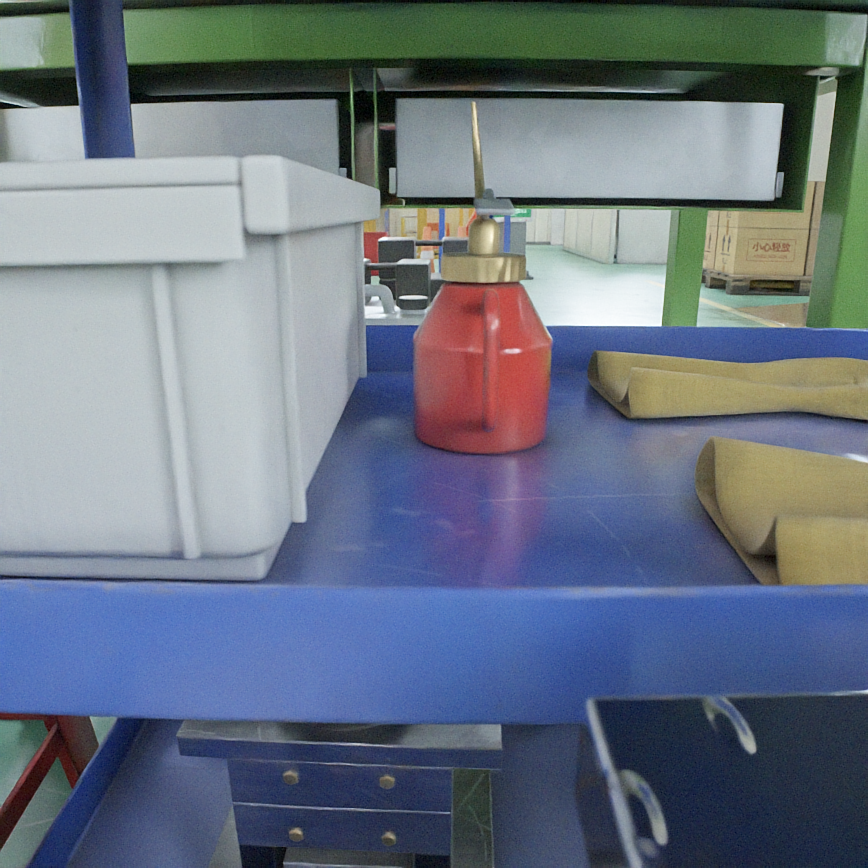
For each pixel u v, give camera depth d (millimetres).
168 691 195
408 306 1074
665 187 730
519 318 395
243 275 228
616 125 712
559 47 643
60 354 232
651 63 658
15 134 720
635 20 634
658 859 111
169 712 197
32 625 189
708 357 607
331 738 425
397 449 415
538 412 412
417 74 1016
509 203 335
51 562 264
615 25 636
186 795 560
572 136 716
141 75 985
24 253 208
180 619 188
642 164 724
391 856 471
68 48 646
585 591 184
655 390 464
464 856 489
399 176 731
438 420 408
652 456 403
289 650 190
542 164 725
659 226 8133
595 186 731
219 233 206
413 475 375
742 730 139
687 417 478
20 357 232
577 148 720
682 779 127
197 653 191
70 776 704
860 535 244
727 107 705
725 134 713
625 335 602
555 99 706
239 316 230
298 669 192
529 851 511
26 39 643
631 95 1120
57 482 246
